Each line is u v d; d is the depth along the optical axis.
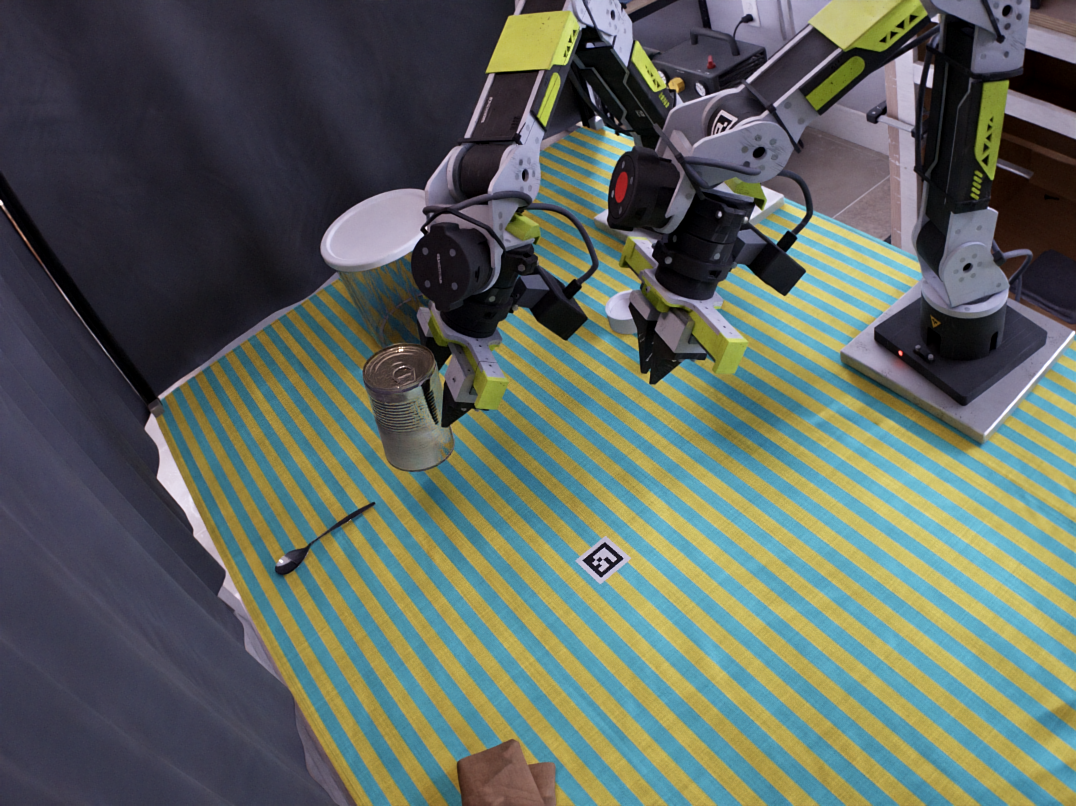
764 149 0.656
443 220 0.743
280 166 1.223
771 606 0.751
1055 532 0.707
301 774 0.691
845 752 0.635
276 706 0.770
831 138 2.778
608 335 1.071
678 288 0.737
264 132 1.183
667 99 1.004
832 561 0.764
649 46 3.369
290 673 0.839
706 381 0.970
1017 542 0.715
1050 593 0.669
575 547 0.859
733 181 0.697
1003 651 0.649
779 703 0.684
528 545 0.877
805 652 0.709
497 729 0.739
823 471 0.838
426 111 1.312
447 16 1.261
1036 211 2.038
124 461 0.828
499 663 0.788
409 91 1.279
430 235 0.706
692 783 0.656
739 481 0.860
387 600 0.875
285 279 1.298
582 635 0.785
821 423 0.881
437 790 0.709
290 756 0.733
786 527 0.805
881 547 0.758
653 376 0.799
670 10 3.108
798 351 0.962
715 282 0.740
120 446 0.923
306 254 1.305
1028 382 0.814
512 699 0.757
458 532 0.914
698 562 0.807
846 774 0.622
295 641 0.867
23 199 1.002
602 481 0.910
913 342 0.879
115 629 0.493
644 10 2.780
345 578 0.911
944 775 0.594
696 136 0.708
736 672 0.716
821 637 0.715
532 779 0.681
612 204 0.712
